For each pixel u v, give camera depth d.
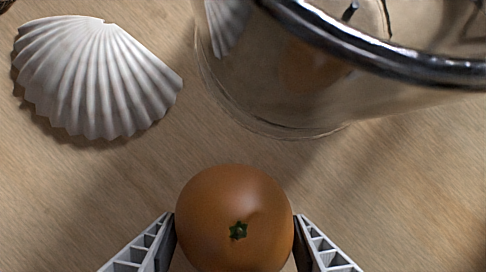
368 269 0.161
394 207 0.162
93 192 0.158
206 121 0.161
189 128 0.161
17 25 0.160
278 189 0.127
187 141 0.160
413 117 0.165
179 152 0.160
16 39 0.160
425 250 0.162
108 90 0.146
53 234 0.156
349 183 0.162
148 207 0.158
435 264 0.162
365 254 0.161
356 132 0.163
